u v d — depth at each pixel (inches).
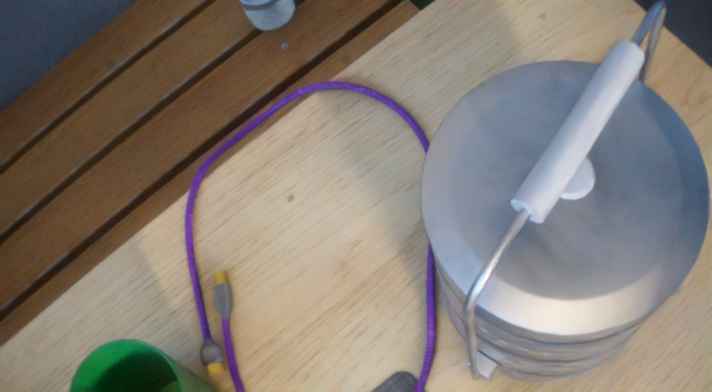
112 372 17.15
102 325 20.52
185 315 20.19
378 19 37.92
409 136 20.99
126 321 20.43
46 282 35.66
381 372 18.67
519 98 13.53
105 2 40.50
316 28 37.33
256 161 21.57
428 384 18.34
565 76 13.57
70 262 35.86
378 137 21.15
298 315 19.62
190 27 38.88
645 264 11.97
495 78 13.89
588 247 12.26
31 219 36.29
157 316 20.32
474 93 13.84
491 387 18.02
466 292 12.50
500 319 12.33
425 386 18.33
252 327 19.72
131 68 38.61
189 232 20.86
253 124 22.54
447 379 18.30
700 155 12.59
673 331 17.62
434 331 18.63
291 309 19.72
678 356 17.36
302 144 21.50
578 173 12.19
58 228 35.77
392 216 20.19
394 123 21.23
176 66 38.07
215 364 19.06
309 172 21.13
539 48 21.30
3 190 37.32
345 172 20.93
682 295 17.91
